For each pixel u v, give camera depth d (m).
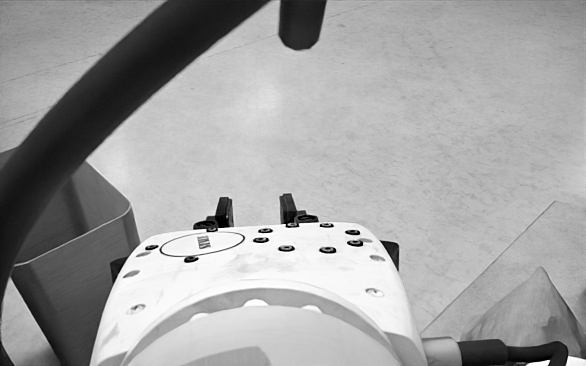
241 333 0.088
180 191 2.336
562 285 0.644
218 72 3.523
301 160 2.516
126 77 0.053
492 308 0.538
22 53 4.028
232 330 0.090
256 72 3.494
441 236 2.001
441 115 2.852
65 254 1.005
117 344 0.118
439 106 2.946
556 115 2.795
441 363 0.139
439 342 0.142
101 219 1.374
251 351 0.082
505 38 3.851
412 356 0.120
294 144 2.651
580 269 0.665
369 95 3.110
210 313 0.108
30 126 2.952
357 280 0.144
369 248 0.173
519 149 2.516
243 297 0.108
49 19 4.807
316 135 2.721
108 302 0.144
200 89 3.293
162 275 0.152
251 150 2.618
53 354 1.610
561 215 0.759
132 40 0.052
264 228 0.194
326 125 2.810
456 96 3.047
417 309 1.700
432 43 3.826
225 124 2.871
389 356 0.100
